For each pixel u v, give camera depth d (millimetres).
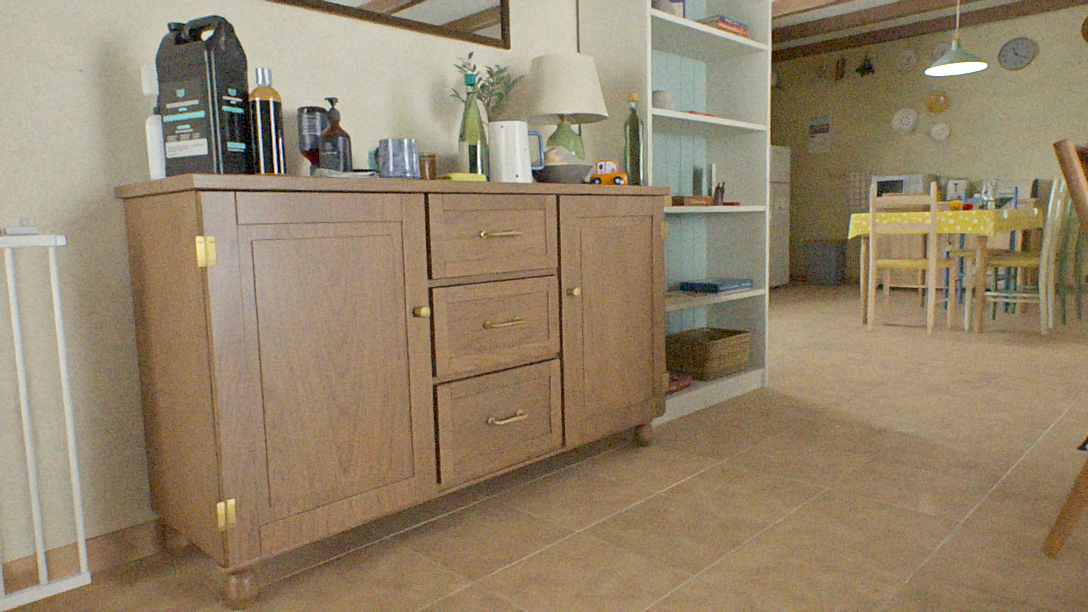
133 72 1620
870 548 1635
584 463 2248
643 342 2284
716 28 2811
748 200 3148
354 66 2008
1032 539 1667
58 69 1521
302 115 1803
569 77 2173
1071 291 6406
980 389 3053
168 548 1668
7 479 1501
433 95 2205
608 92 2565
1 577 1379
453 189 1685
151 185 1422
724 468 2173
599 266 2107
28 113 1489
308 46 1909
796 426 2590
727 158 3199
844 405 2851
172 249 1418
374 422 1589
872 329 4550
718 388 2932
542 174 2061
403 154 1618
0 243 1340
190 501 1488
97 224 1587
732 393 3015
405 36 2121
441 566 1603
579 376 2078
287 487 1452
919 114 7129
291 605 1453
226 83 1407
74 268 1562
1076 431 2453
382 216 1568
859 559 1584
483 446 1828
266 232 1393
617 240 2160
